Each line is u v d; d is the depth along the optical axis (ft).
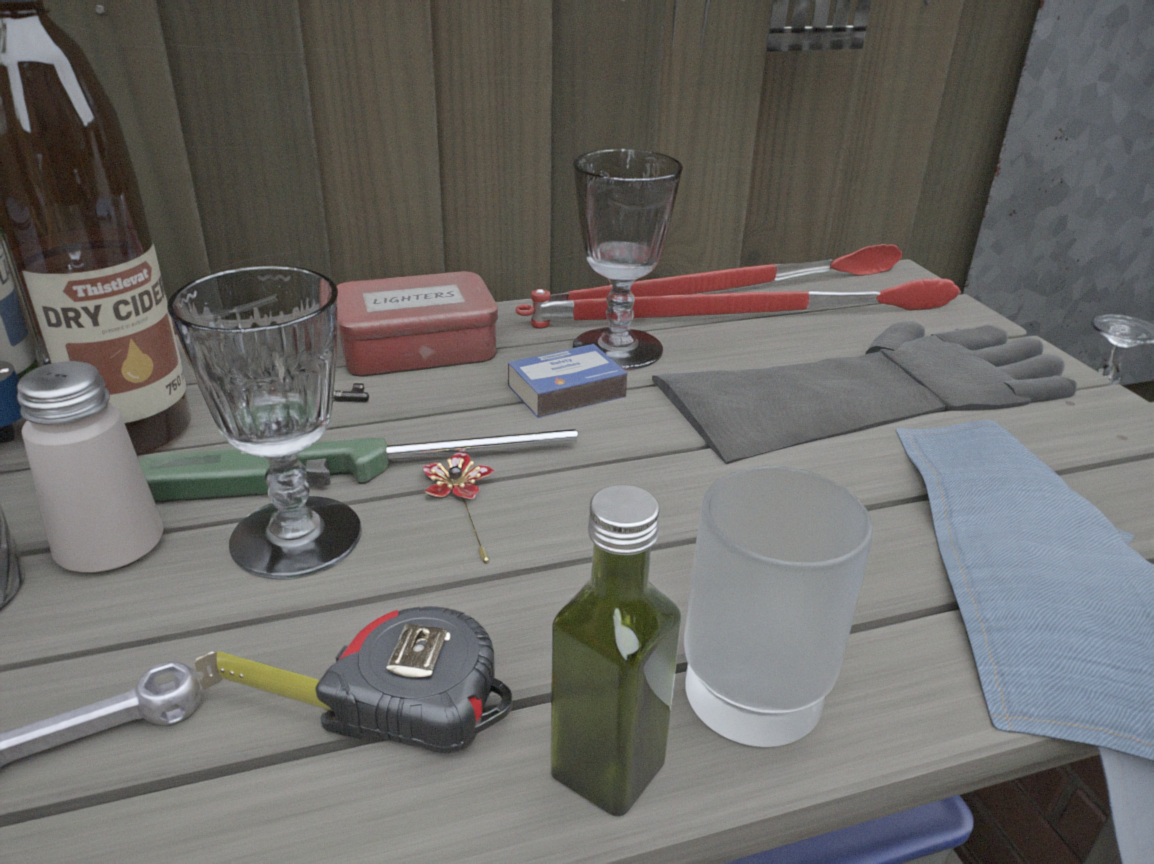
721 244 2.908
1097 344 3.557
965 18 2.790
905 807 1.593
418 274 2.655
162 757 1.298
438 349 2.282
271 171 2.393
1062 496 1.777
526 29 2.396
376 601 1.614
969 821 2.440
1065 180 3.093
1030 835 3.208
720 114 2.688
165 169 2.306
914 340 2.456
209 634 1.504
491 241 2.685
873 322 2.614
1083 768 2.926
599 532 1.040
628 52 2.511
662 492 1.878
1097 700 1.410
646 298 2.525
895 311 2.683
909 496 1.902
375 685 1.300
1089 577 1.616
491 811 1.237
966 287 3.205
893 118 2.874
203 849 1.179
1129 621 1.527
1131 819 1.416
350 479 1.890
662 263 2.909
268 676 1.351
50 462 1.497
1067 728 1.378
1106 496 1.905
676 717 1.381
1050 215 3.152
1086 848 2.957
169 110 2.236
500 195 2.617
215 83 2.261
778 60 2.677
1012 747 1.360
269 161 2.379
